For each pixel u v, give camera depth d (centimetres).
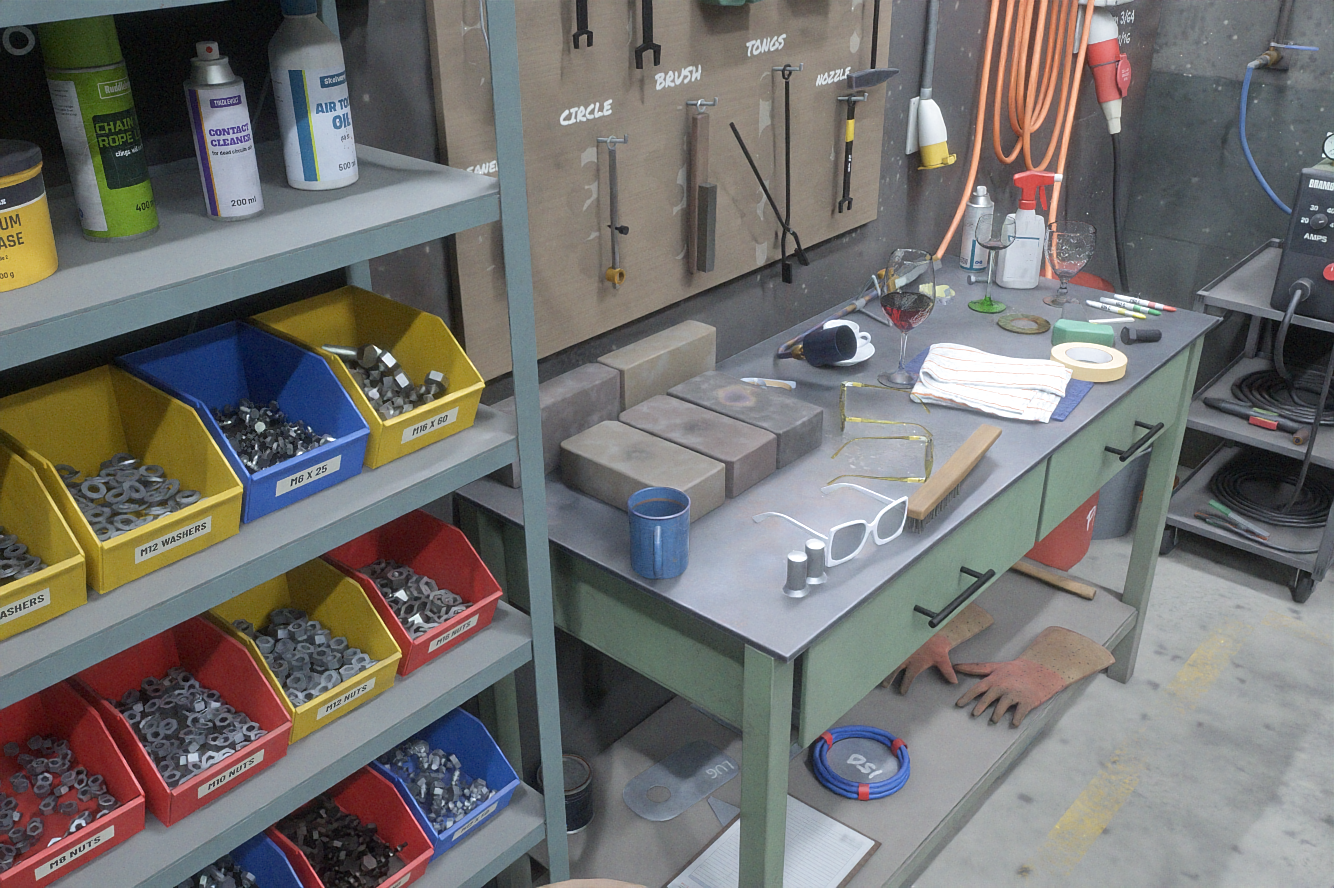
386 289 157.5
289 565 116.9
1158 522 253.1
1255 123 316.4
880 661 163.6
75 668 103.0
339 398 125.3
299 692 134.9
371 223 113.0
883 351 221.2
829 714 156.5
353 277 148.3
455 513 179.4
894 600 161.0
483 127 158.5
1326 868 224.7
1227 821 235.5
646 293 193.6
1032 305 240.9
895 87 235.4
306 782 127.2
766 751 149.9
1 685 98.5
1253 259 312.1
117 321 96.6
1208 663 279.1
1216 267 336.2
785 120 203.5
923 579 166.2
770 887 161.7
